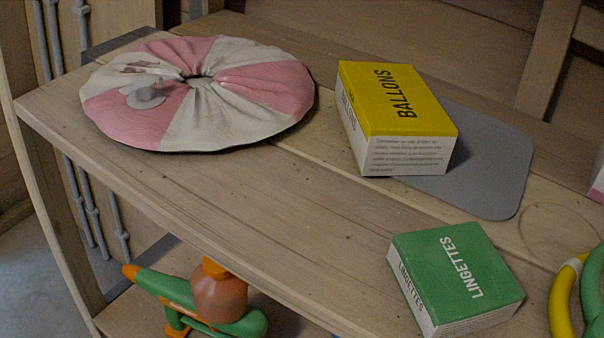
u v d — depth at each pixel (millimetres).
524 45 450
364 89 343
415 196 314
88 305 585
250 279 257
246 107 363
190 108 355
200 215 281
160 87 376
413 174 325
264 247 264
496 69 484
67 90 395
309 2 585
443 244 246
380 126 301
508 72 476
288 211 291
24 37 362
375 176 329
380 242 275
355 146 332
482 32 473
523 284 250
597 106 426
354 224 286
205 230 271
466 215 301
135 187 295
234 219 281
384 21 538
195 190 299
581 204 319
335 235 277
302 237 274
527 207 312
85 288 569
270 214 288
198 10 586
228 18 573
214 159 329
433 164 322
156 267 698
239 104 368
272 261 256
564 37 379
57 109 367
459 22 484
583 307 210
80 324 1109
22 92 384
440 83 469
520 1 429
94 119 341
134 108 344
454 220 296
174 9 738
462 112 413
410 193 316
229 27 546
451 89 460
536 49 403
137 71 404
